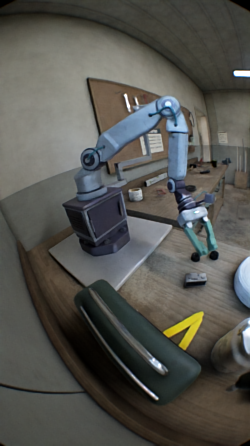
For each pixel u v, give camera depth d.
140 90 1.004
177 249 0.512
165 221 0.755
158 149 1.413
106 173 1.063
